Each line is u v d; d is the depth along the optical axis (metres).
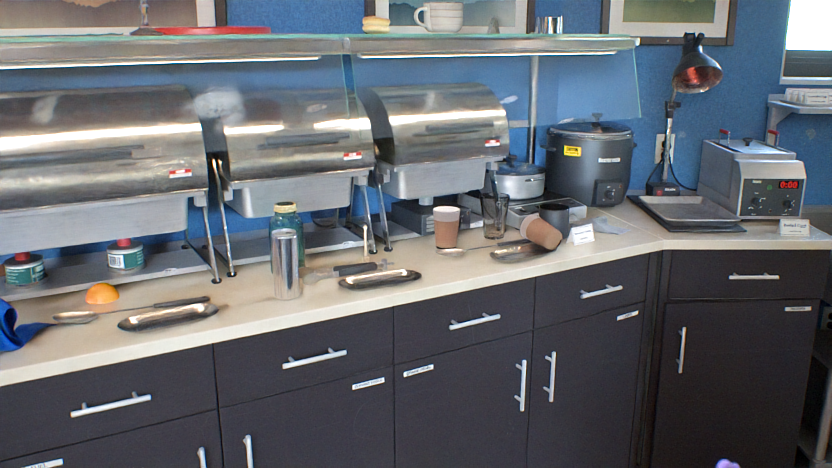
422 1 2.300
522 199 2.330
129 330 1.463
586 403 2.145
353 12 2.206
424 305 1.758
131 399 1.412
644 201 2.426
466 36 1.834
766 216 2.295
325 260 1.921
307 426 1.673
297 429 1.661
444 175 2.058
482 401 1.931
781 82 2.665
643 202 2.459
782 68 2.650
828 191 2.778
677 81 2.319
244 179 1.722
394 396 1.781
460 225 2.080
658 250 2.105
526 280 1.906
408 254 1.972
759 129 2.714
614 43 2.055
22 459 1.365
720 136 2.722
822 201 2.789
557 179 2.466
